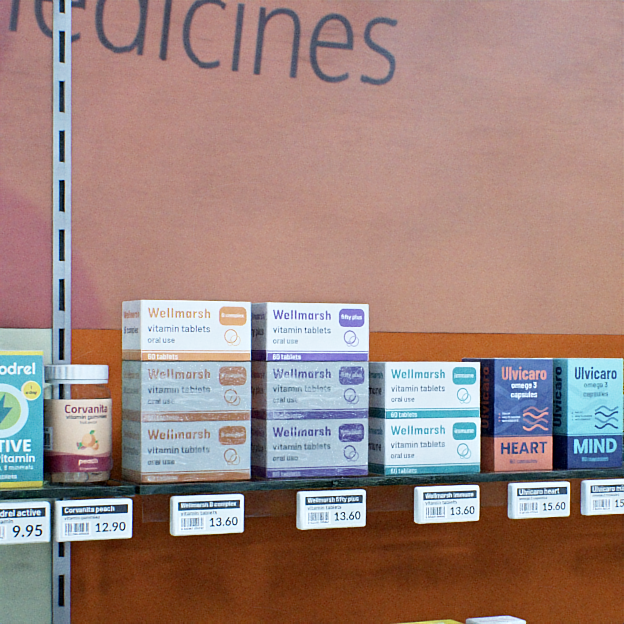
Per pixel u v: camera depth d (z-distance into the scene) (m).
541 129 1.865
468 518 1.525
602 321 1.908
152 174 1.655
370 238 1.768
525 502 1.553
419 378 1.537
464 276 1.822
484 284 1.834
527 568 1.866
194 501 1.401
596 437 1.630
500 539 1.849
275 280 1.719
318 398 1.492
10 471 1.364
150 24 1.652
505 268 1.846
